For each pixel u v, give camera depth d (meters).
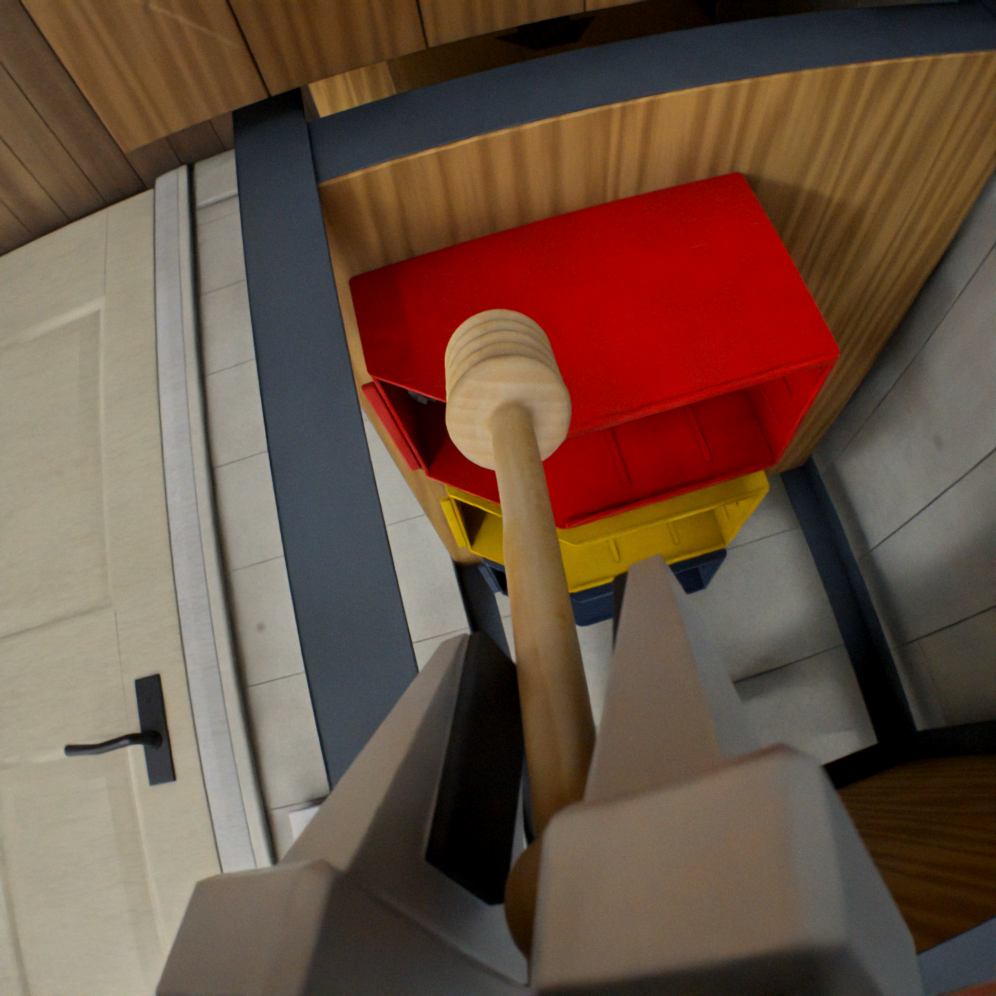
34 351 1.182
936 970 0.165
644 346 0.307
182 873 0.858
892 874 0.338
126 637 0.976
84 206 1.263
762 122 0.304
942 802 0.448
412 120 0.287
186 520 1.009
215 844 0.869
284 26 0.246
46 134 1.085
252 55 0.256
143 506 1.043
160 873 0.860
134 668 0.959
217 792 0.877
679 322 0.308
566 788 0.057
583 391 0.303
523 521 0.088
